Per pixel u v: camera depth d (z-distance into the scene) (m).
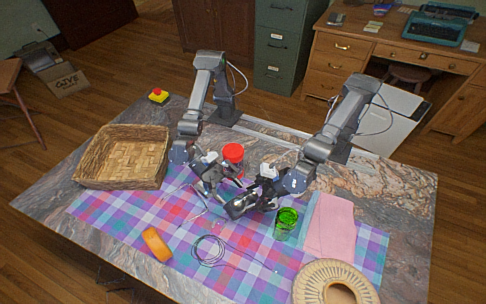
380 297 0.753
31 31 2.708
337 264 0.733
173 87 2.572
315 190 0.975
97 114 2.334
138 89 2.559
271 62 2.218
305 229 0.881
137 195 0.980
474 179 1.840
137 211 0.938
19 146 2.102
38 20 2.722
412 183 0.997
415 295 0.755
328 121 0.645
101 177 1.031
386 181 1.005
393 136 1.779
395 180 1.007
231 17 2.344
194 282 0.786
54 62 2.775
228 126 1.173
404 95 1.744
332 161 1.061
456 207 1.705
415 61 1.700
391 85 1.999
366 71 2.573
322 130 0.627
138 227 0.899
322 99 2.422
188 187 0.999
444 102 1.849
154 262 0.825
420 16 1.647
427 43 1.625
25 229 1.650
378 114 1.740
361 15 1.890
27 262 1.521
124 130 1.093
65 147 2.088
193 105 0.757
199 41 2.733
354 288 0.660
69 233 0.889
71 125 2.248
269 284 0.779
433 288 1.403
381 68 2.483
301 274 0.722
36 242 1.596
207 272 0.803
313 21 2.037
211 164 0.750
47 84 2.322
